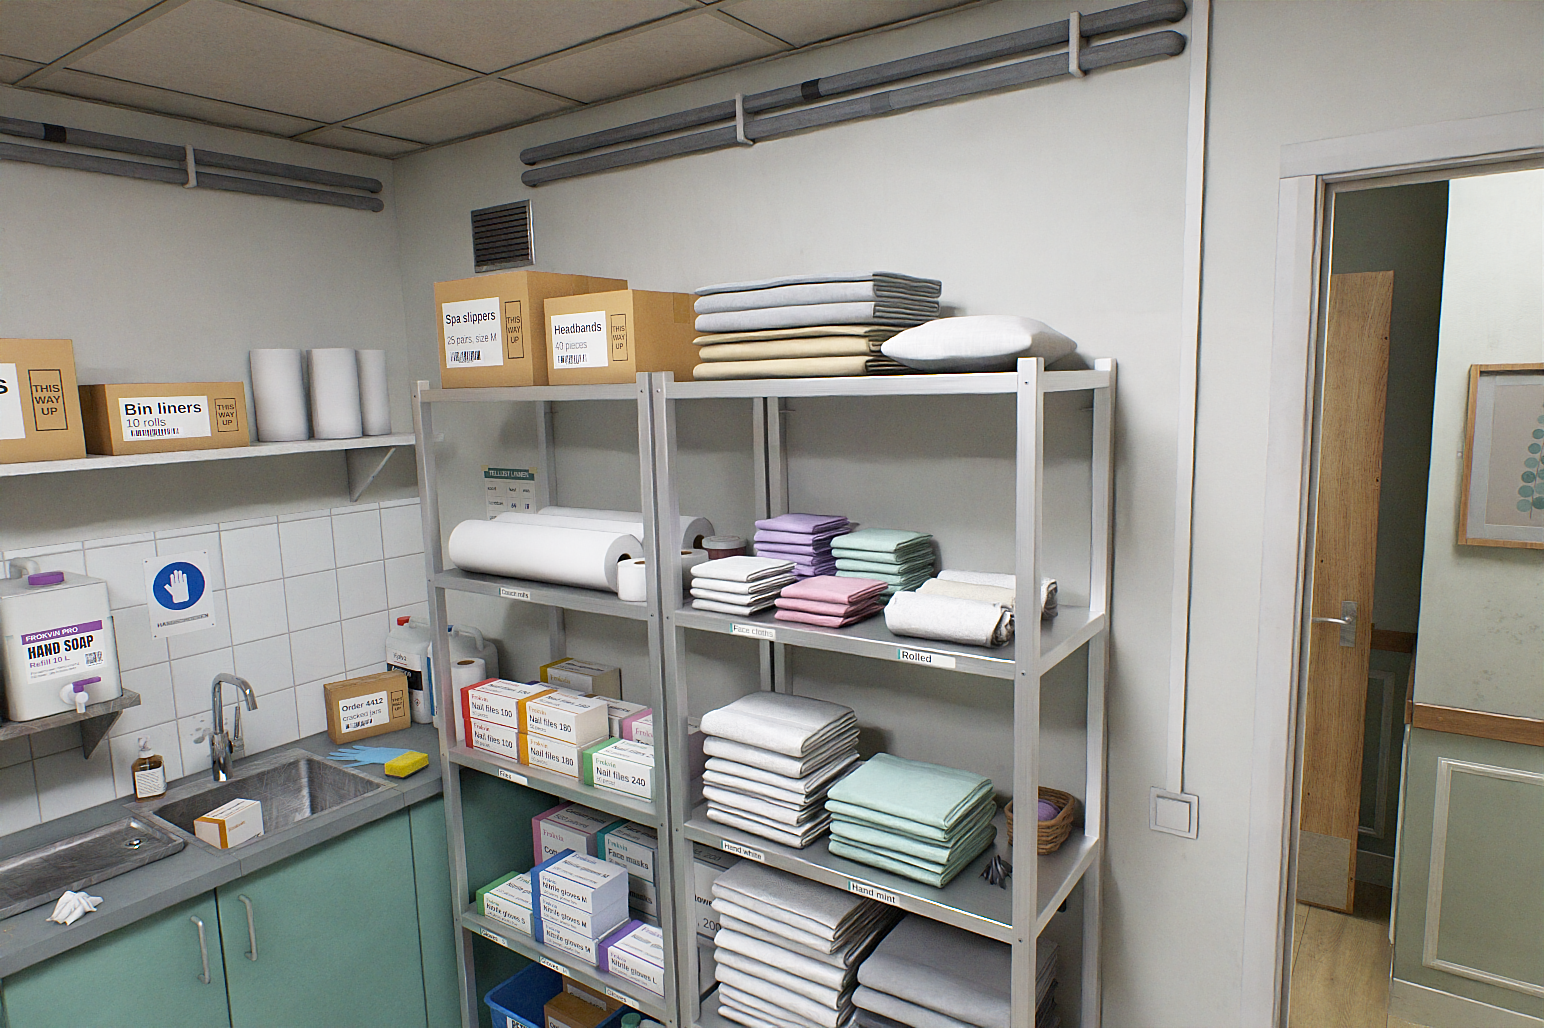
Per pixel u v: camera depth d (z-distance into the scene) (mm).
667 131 2148
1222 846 1687
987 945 1810
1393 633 3278
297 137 2499
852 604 1668
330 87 2113
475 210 2578
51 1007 1727
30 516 2108
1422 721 2581
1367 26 1412
